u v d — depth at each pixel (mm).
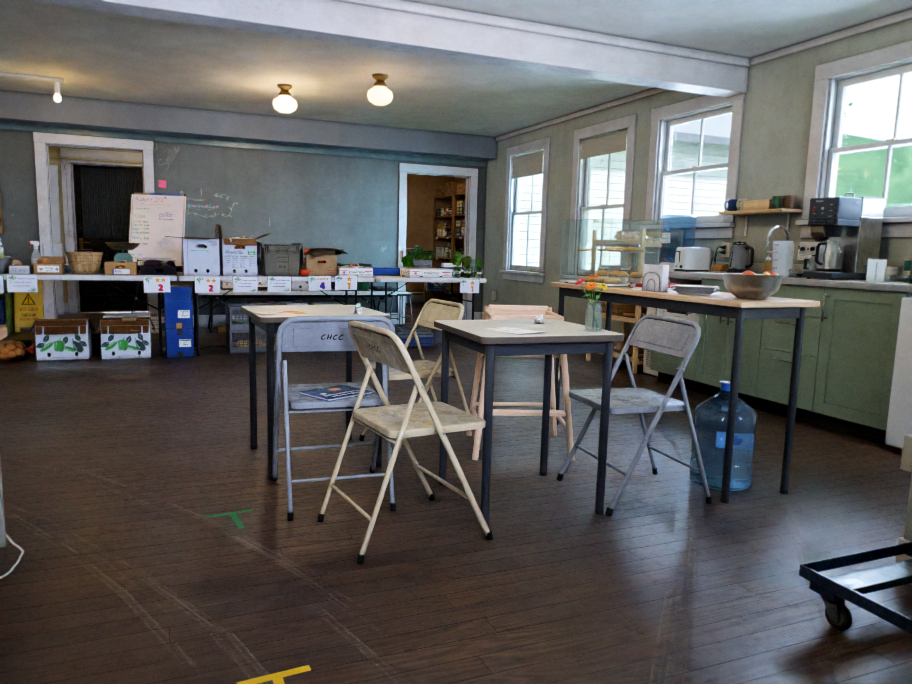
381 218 9355
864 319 4006
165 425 4018
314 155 8907
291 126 8445
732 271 5348
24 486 2972
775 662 1823
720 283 5015
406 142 9013
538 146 8444
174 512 2729
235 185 8597
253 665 1751
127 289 10255
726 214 5486
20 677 1679
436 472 3299
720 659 1830
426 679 1713
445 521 2709
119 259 6553
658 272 3360
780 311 2965
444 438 2392
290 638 1876
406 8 4345
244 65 6032
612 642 1897
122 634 1874
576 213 7755
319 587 2160
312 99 7363
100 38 5336
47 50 5715
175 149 8286
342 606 2049
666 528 2696
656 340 3047
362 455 3538
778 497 3077
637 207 6774
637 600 2130
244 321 6902
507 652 1837
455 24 4509
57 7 4647
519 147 8885
